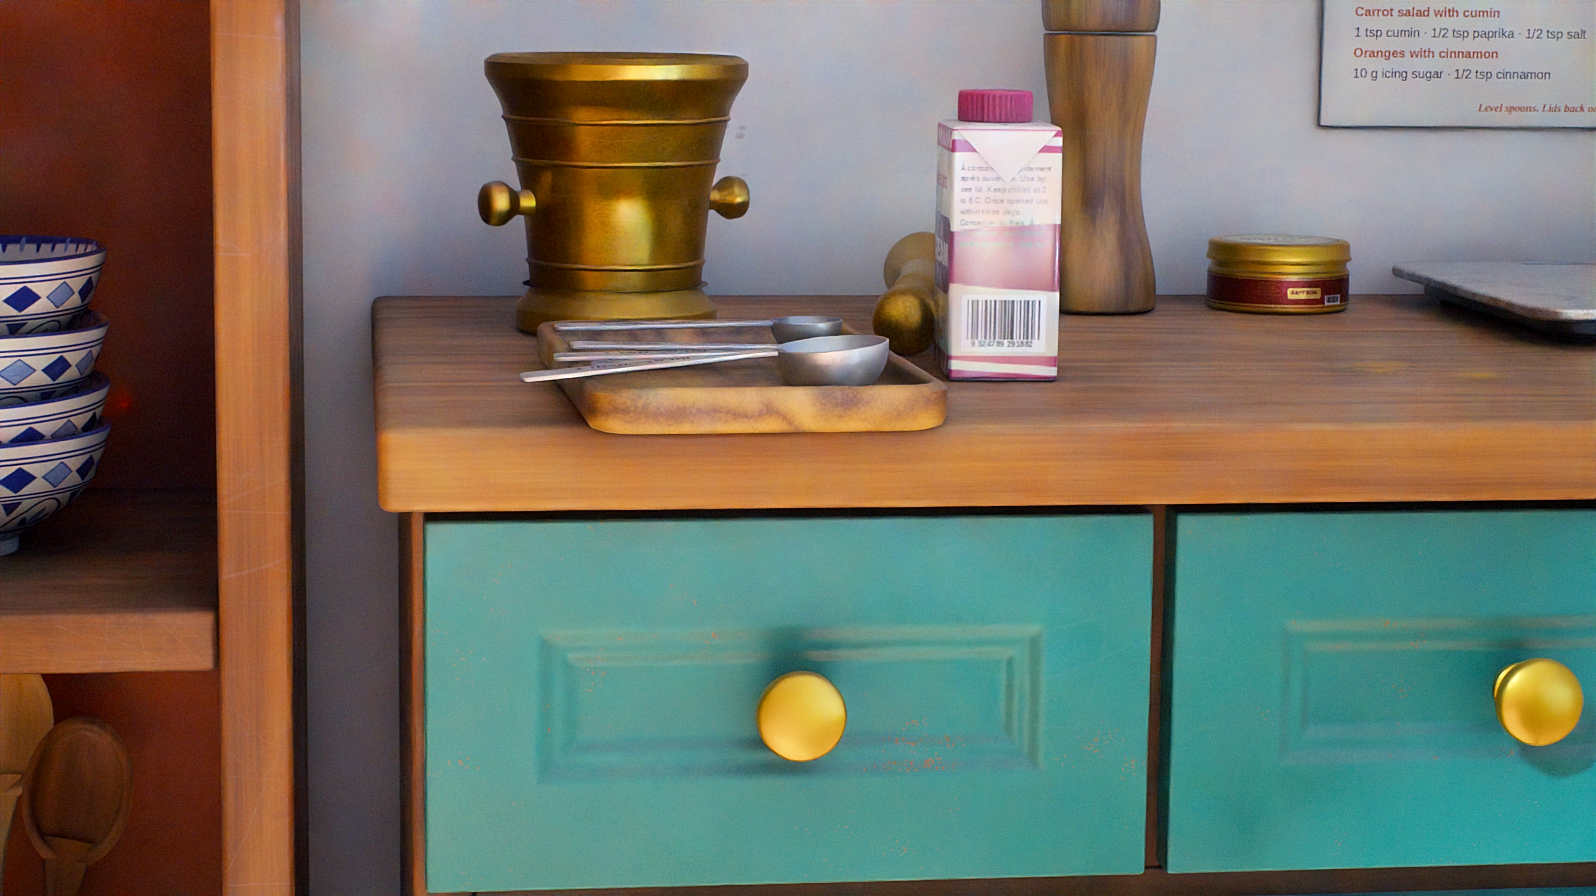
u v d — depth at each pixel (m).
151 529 1.425
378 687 1.579
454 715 1.144
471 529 1.135
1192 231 1.601
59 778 1.490
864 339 1.153
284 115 1.222
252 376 1.233
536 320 1.388
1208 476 1.153
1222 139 1.597
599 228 1.373
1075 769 1.177
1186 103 1.592
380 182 1.544
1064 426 1.145
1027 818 1.178
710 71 1.364
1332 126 1.603
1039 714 1.173
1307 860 1.195
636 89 1.350
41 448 1.320
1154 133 1.592
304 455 1.543
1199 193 1.599
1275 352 1.361
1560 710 1.170
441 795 1.147
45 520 1.444
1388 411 1.183
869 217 1.579
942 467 1.139
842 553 1.154
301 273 1.501
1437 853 1.201
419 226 1.550
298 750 1.344
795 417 1.107
